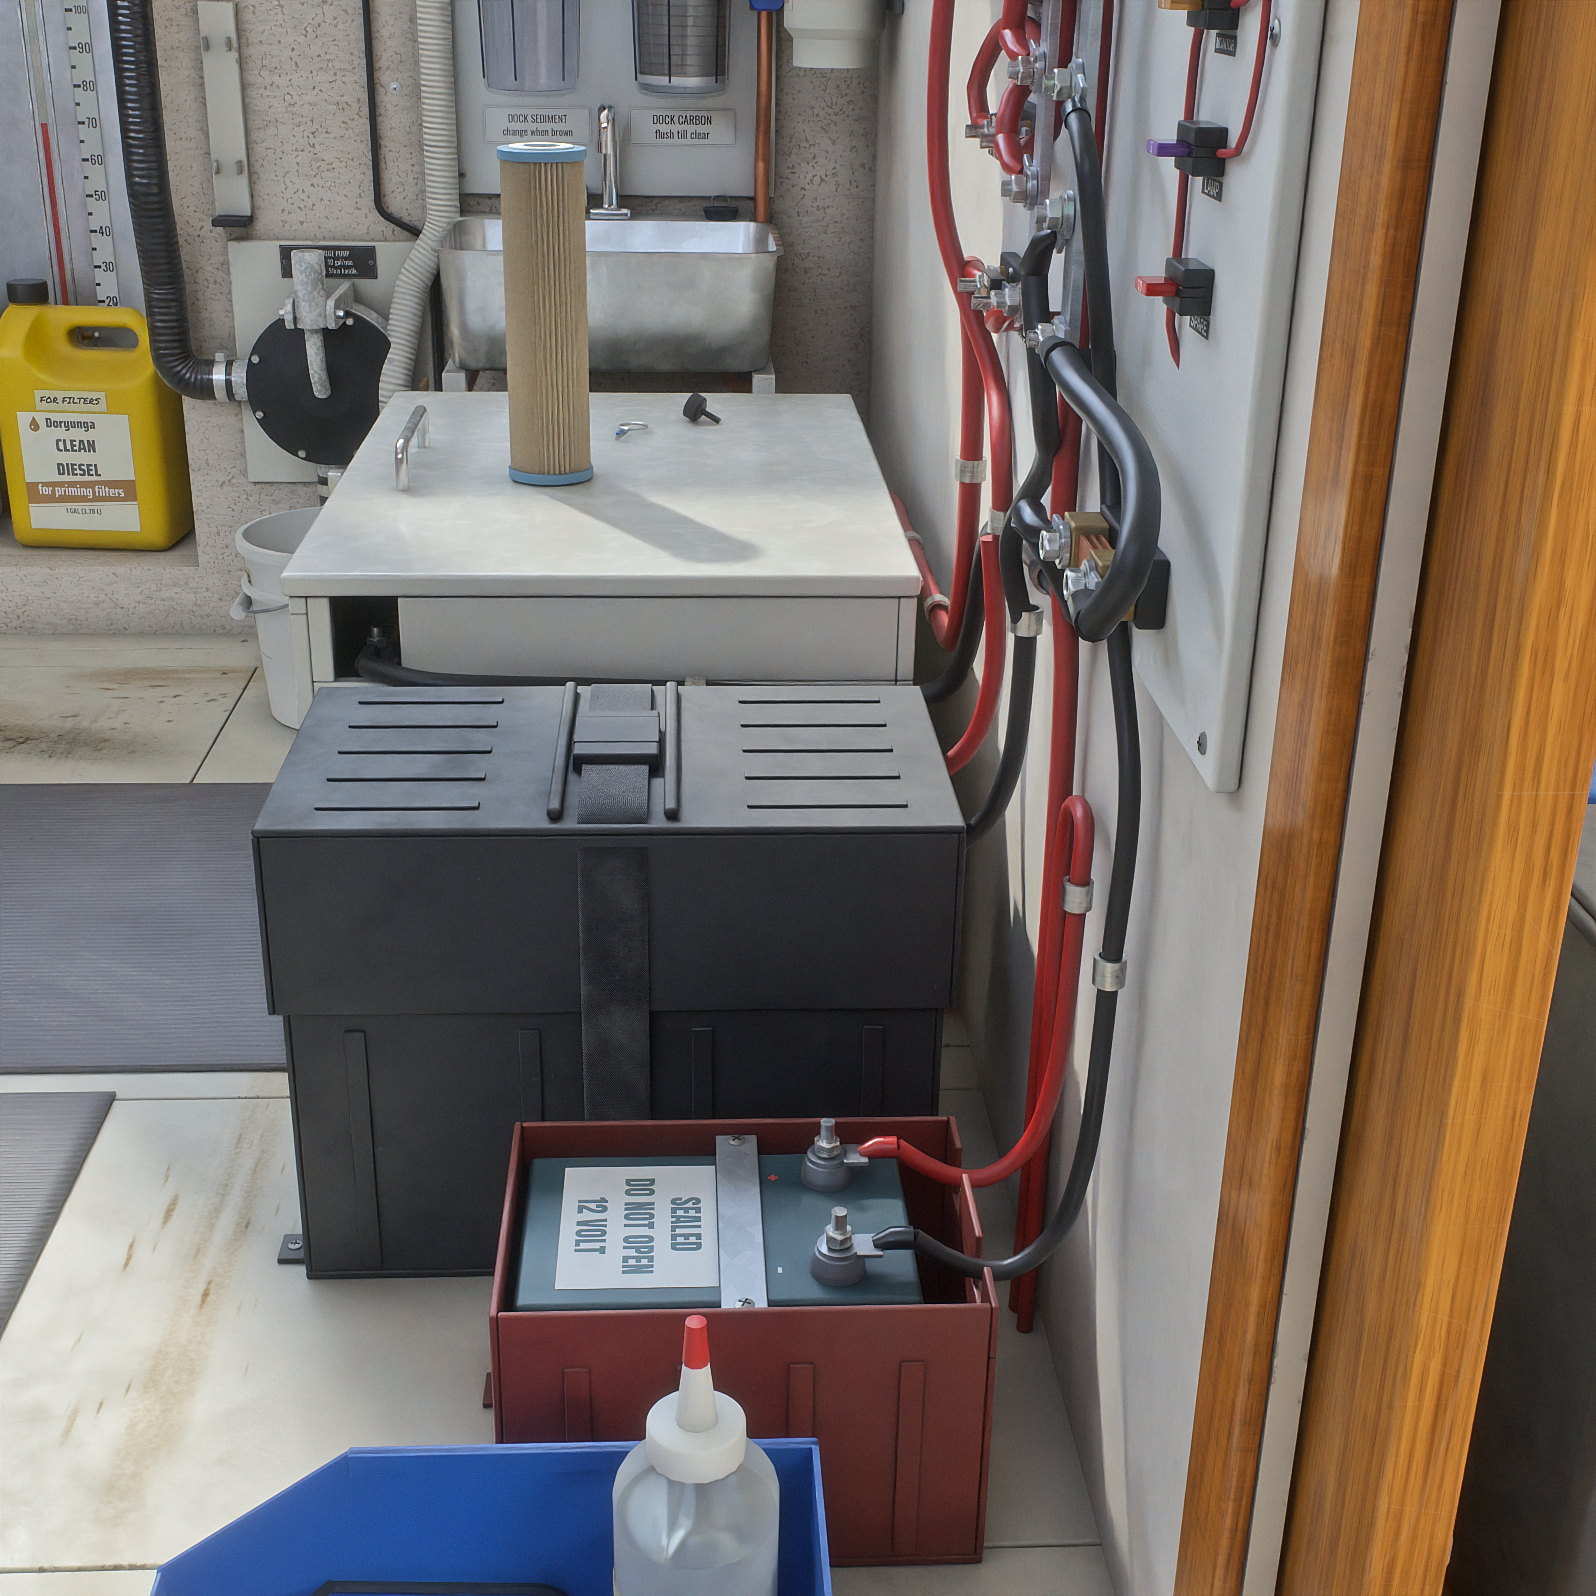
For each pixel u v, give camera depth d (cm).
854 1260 97.7
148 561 230.2
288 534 209.7
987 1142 136.5
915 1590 99.4
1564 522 53.5
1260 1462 74.2
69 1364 113.8
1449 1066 60.1
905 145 187.4
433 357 220.0
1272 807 68.1
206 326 218.4
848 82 212.1
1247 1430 73.5
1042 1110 104.9
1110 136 93.1
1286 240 68.4
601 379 222.8
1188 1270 84.6
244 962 157.6
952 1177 106.2
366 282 216.3
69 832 179.9
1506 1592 92.8
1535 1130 89.4
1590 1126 84.0
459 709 126.5
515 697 128.7
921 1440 97.6
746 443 170.5
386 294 216.9
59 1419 109.6
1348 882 65.0
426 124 207.2
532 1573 93.4
